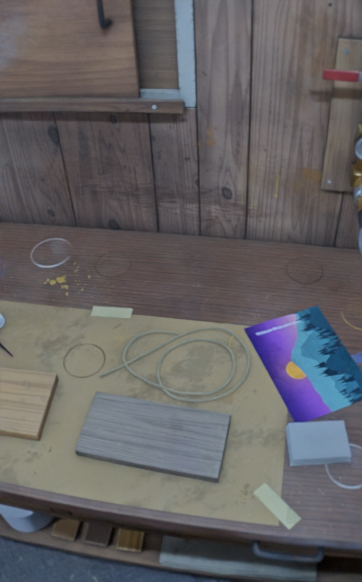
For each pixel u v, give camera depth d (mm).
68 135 1079
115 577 1499
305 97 940
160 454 824
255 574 1293
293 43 874
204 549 1328
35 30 910
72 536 1383
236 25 869
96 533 1388
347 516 756
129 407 884
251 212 1140
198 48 910
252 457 832
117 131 1055
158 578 1494
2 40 931
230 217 1158
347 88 901
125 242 1186
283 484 798
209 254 1149
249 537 764
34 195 1203
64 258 1161
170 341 993
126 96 980
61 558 1541
